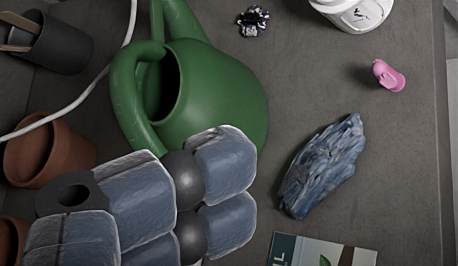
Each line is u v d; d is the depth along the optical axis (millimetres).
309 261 628
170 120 624
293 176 646
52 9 998
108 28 916
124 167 152
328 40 724
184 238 163
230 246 171
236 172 161
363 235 615
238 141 164
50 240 131
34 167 809
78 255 128
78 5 971
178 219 165
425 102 638
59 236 132
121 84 585
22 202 860
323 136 655
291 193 642
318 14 745
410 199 607
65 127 780
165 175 151
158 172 151
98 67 893
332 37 723
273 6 783
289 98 718
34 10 873
